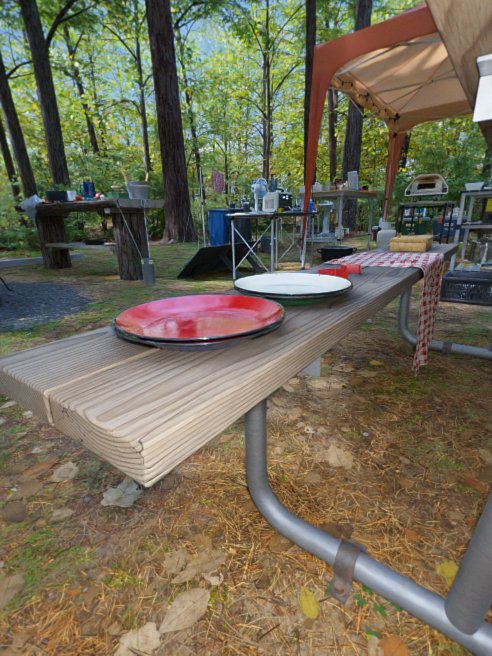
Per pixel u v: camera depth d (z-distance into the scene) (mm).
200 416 288
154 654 498
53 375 359
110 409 291
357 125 9179
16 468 873
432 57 4270
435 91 5013
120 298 2729
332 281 718
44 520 719
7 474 853
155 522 704
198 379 340
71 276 3878
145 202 3353
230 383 330
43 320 2154
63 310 2403
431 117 5361
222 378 341
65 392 323
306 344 437
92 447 291
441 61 4545
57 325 2052
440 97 5099
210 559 627
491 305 2217
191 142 11279
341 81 3927
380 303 692
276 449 911
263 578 594
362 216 12636
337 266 1062
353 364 1415
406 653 493
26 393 353
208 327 473
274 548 643
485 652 474
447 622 500
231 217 3119
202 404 295
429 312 1215
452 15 231
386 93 4744
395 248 1431
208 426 299
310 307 597
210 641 511
